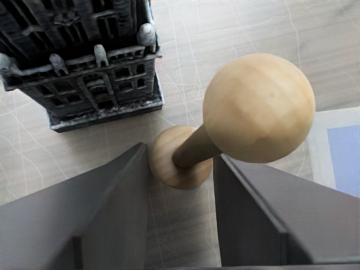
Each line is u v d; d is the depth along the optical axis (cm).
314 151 15.3
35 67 8.1
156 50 8.8
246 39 15.5
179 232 14.5
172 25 15.3
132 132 14.7
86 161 14.5
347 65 15.8
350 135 15.4
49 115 13.3
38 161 14.3
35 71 8.1
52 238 5.1
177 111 15.0
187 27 15.3
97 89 11.5
